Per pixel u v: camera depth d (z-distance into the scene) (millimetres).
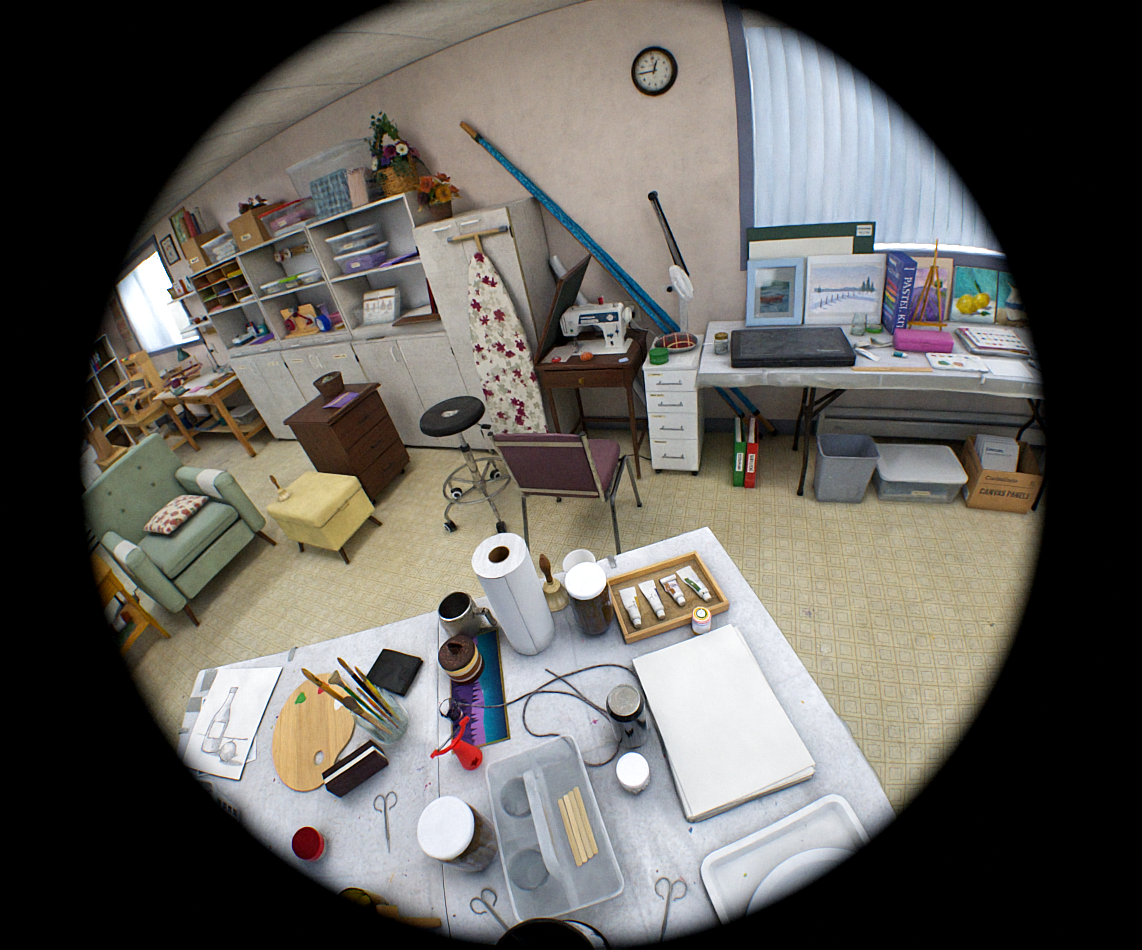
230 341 3482
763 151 1787
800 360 1683
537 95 1901
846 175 1717
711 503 2218
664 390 2118
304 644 1976
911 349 1632
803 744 672
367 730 869
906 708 1243
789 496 2142
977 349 1521
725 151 1800
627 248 2229
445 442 3119
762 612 921
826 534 1903
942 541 1711
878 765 1135
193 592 2151
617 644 934
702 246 2095
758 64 1569
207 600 2352
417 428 3132
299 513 2219
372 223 2616
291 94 1746
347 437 2493
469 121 2071
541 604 906
